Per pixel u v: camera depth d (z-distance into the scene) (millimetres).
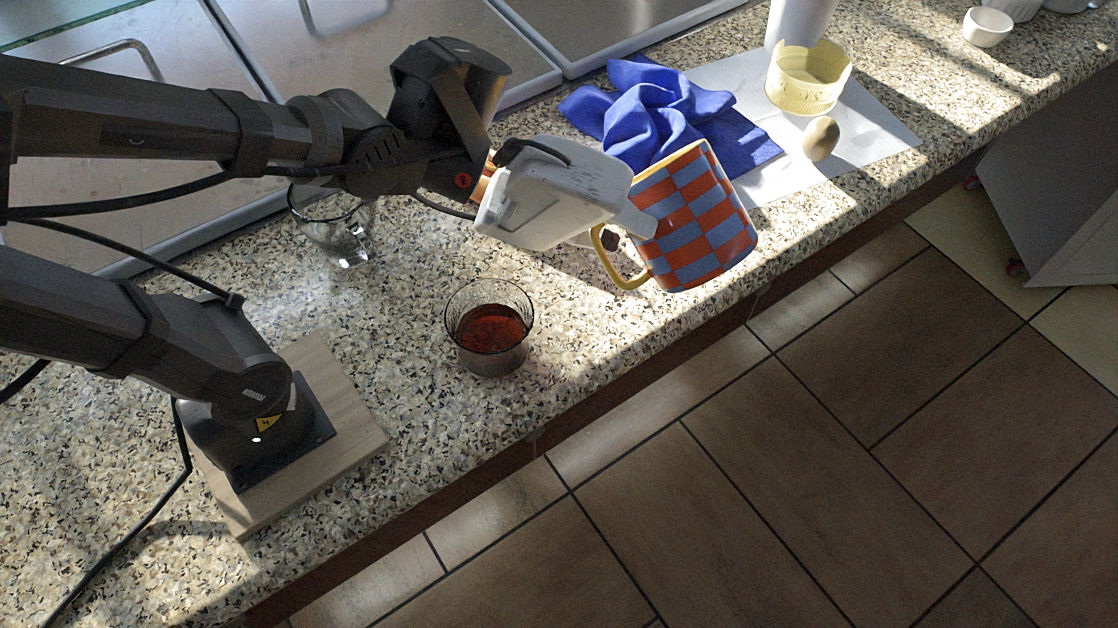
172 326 441
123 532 576
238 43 903
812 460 1562
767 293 1506
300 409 585
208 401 471
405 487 603
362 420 624
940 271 1862
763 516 1490
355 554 1186
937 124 866
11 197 747
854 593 1404
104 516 583
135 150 346
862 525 1481
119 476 602
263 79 863
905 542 1462
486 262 737
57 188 755
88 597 547
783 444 1582
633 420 1611
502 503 1500
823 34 965
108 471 605
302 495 585
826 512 1496
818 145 790
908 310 1790
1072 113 1595
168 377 446
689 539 1462
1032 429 1608
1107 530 1478
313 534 578
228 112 382
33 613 539
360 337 684
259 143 393
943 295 1818
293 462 601
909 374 1686
